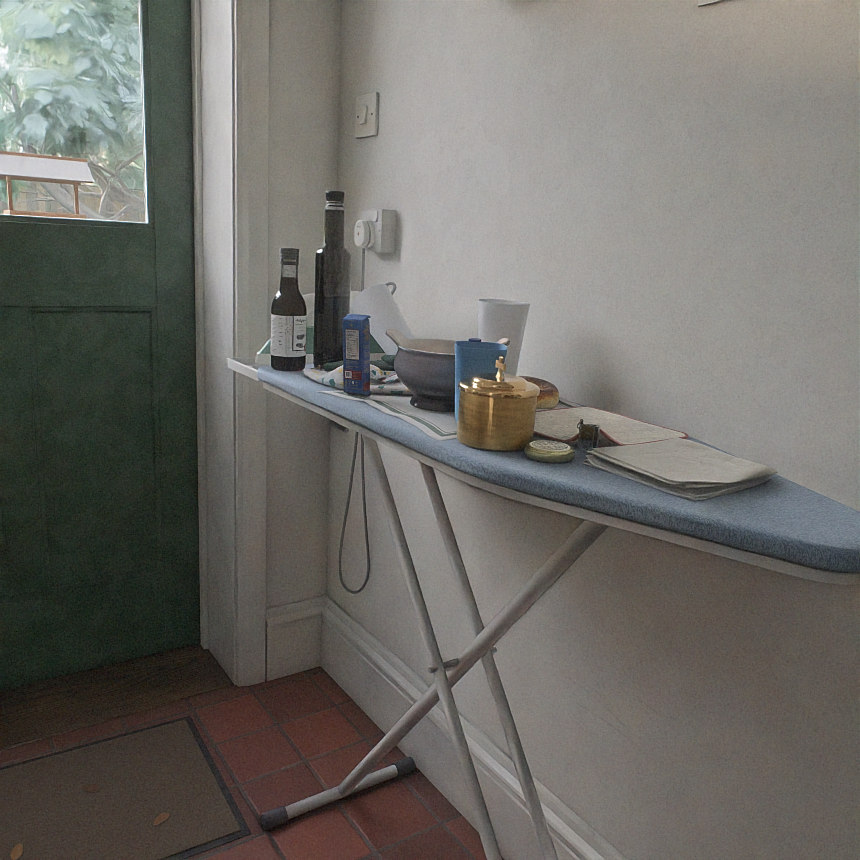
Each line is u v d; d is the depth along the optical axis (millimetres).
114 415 1858
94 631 1935
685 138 1001
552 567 962
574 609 1249
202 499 1981
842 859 908
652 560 1106
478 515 1442
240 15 1575
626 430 967
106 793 1532
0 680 1834
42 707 1793
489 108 1317
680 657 1079
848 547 623
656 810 1141
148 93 1735
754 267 936
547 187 1217
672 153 1019
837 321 858
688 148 998
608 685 1200
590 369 1174
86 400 1815
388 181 1601
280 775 1619
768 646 964
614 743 1200
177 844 1415
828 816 917
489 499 1410
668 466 784
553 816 1315
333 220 1270
